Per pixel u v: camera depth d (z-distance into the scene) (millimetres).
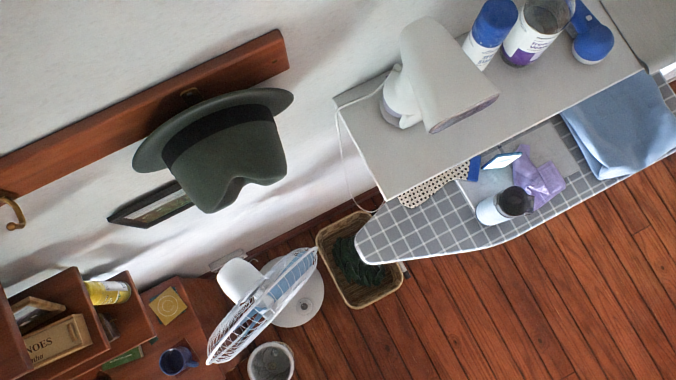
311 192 1709
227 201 763
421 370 2306
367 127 947
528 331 2343
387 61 925
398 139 944
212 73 621
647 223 2443
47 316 1028
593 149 1535
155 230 1209
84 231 975
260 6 573
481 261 2399
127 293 1294
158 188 955
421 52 679
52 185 731
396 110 867
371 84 963
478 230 1540
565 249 2415
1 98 503
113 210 946
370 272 2327
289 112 922
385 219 1542
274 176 694
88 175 758
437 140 945
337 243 2369
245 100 677
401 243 1529
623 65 977
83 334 1012
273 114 809
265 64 666
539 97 963
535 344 2333
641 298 2379
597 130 1579
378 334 2332
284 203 1658
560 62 976
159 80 612
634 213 2451
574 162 1580
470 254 2404
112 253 1211
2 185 623
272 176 689
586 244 2421
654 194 2470
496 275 2388
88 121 605
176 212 1118
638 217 2448
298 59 742
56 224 874
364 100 957
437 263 2395
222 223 1487
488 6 760
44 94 530
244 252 2102
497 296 2370
